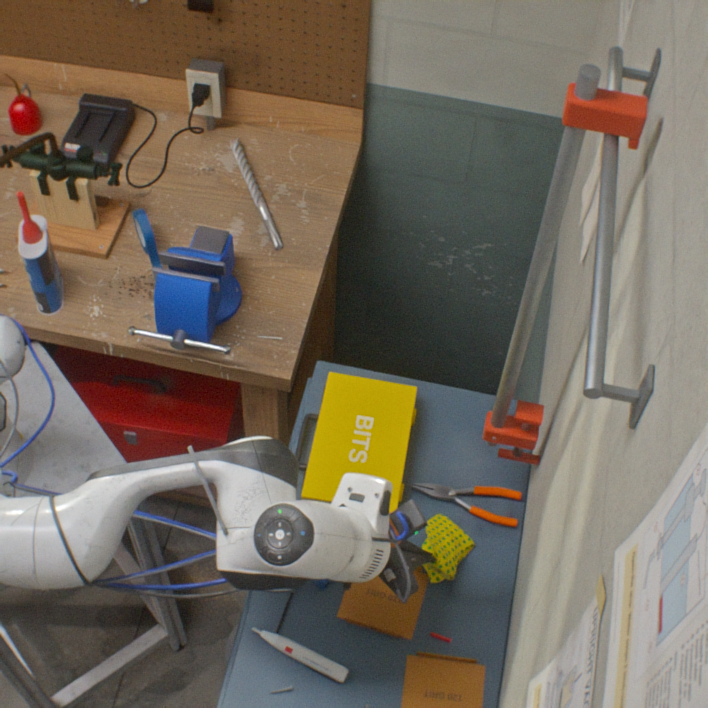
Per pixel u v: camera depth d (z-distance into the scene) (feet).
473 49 6.403
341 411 5.097
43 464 5.827
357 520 3.920
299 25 6.442
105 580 3.998
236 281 6.339
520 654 4.075
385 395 5.162
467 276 8.177
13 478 4.187
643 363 2.744
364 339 9.152
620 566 2.411
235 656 4.517
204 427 7.552
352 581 3.994
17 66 7.234
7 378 4.938
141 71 7.031
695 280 2.300
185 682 7.843
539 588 3.929
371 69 6.711
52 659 7.890
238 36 6.613
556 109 6.642
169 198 6.791
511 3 6.061
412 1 6.206
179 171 6.942
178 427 7.542
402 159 7.311
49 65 7.167
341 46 6.510
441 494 4.982
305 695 4.426
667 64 3.178
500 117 6.804
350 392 5.164
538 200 7.342
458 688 4.463
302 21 6.411
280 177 6.940
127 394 7.691
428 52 6.499
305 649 4.485
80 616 8.113
